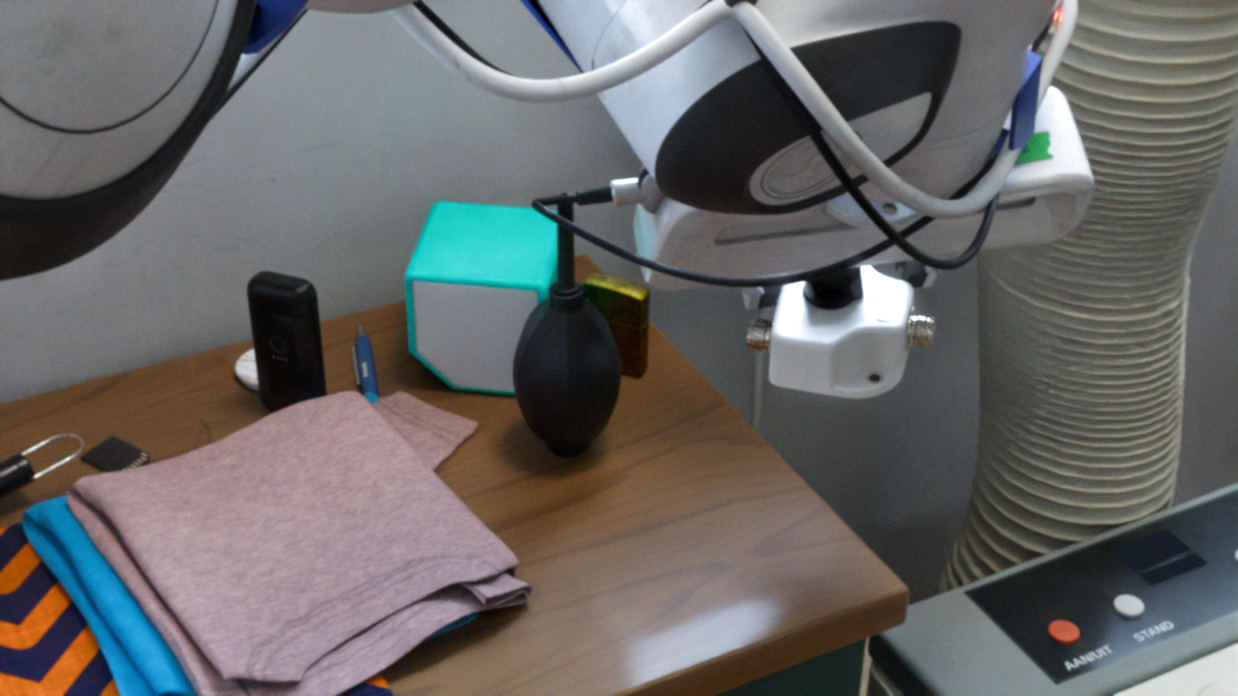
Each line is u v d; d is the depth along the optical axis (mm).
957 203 641
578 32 611
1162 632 1016
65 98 229
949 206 634
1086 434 1073
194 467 906
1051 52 733
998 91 661
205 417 982
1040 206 784
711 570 882
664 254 766
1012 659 997
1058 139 759
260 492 894
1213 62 939
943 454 1429
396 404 979
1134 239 993
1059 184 752
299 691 800
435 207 1016
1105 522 1105
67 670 815
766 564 886
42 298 982
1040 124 761
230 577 841
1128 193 979
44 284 978
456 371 995
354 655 819
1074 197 768
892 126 602
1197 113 952
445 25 556
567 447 940
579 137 1098
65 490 927
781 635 845
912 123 611
